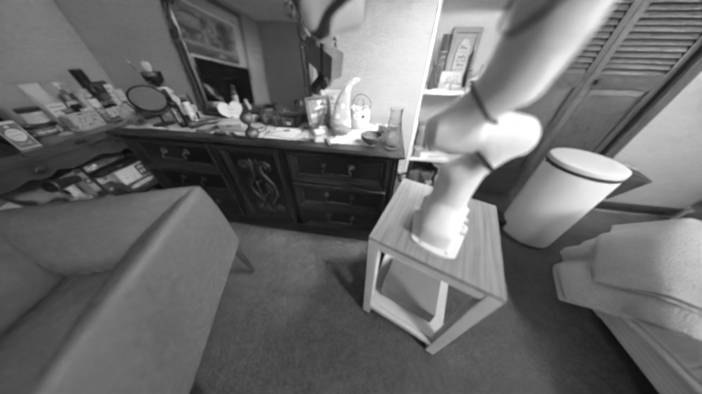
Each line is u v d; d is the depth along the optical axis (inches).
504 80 12.05
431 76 43.83
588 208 42.68
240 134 42.31
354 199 46.11
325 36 17.82
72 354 13.59
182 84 53.03
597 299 30.52
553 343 35.99
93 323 15.05
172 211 25.19
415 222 24.68
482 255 21.23
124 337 16.61
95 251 25.36
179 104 49.47
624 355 34.72
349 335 36.51
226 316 38.77
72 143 39.53
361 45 40.96
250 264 45.27
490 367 33.12
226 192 52.15
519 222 52.81
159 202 27.83
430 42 38.85
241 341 35.52
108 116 48.54
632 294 26.84
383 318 38.91
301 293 42.63
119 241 25.97
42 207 25.51
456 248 21.54
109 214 26.00
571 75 47.11
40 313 22.96
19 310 23.00
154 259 20.51
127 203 26.99
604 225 60.96
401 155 35.63
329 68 24.38
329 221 52.14
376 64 42.73
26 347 20.03
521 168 64.52
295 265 48.10
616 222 62.13
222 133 41.32
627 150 54.90
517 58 10.99
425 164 67.95
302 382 31.28
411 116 48.70
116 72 53.89
